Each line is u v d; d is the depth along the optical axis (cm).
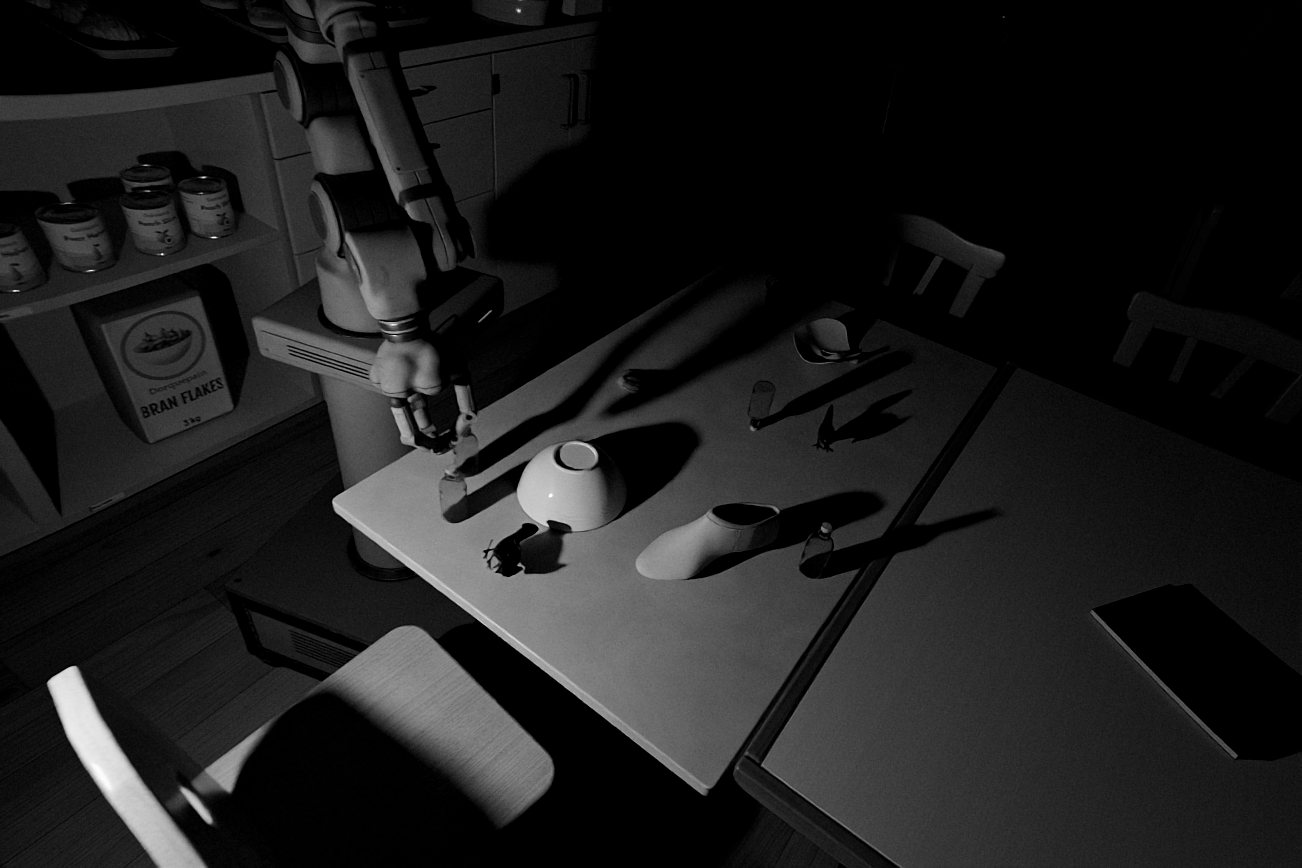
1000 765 93.6
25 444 200.0
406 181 92.1
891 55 527.8
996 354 320.8
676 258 354.6
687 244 367.4
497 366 271.4
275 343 123.2
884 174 475.2
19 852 143.3
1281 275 332.2
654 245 362.2
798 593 111.9
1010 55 431.6
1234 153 599.1
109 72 157.9
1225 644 111.9
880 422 147.4
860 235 204.7
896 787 89.8
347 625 149.4
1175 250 434.5
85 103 148.7
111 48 165.8
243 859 83.5
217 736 159.7
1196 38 618.8
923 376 162.1
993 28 427.7
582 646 100.4
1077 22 644.2
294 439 230.2
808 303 181.1
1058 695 102.5
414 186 92.4
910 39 446.9
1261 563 127.8
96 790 150.3
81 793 149.9
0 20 165.9
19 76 148.3
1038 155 542.7
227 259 219.0
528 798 113.5
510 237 264.0
